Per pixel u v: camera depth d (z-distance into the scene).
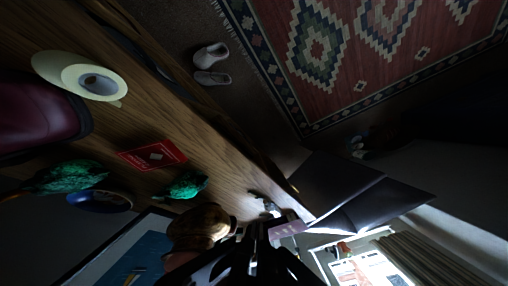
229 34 0.607
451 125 0.832
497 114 0.652
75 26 0.109
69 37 0.112
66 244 0.192
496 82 0.790
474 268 0.721
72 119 0.133
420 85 0.902
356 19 0.634
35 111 0.113
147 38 0.506
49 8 0.101
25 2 0.098
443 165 0.800
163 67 0.352
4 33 0.106
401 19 0.658
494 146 0.750
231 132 0.501
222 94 0.762
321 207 0.550
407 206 0.643
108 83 0.125
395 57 0.764
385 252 0.888
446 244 0.792
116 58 0.124
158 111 0.158
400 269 0.799
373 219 0.719
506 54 0.851
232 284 0.058
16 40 0.109
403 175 0.873
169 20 0.554
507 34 0.771
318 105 0.884
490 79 0.843
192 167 0.220
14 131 0.115
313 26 0.627
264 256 0.082
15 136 0.117
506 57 0.863
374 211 0.716
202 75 0.650
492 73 0.876
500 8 0.687
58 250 0.184
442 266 0.713
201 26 0.578
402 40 0.715
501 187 0.589
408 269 0.771
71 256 0.188
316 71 0.752
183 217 0.211
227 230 0.238
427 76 0.864
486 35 0.759
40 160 0.176
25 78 0.103
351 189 0.475
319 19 0.615
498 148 0.731
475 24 0.717
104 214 0.248
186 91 0.377
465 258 0.741
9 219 0.172
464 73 0.892
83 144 0.170
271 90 0.783
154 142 0.165
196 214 0.216
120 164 0.197
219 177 0.244
